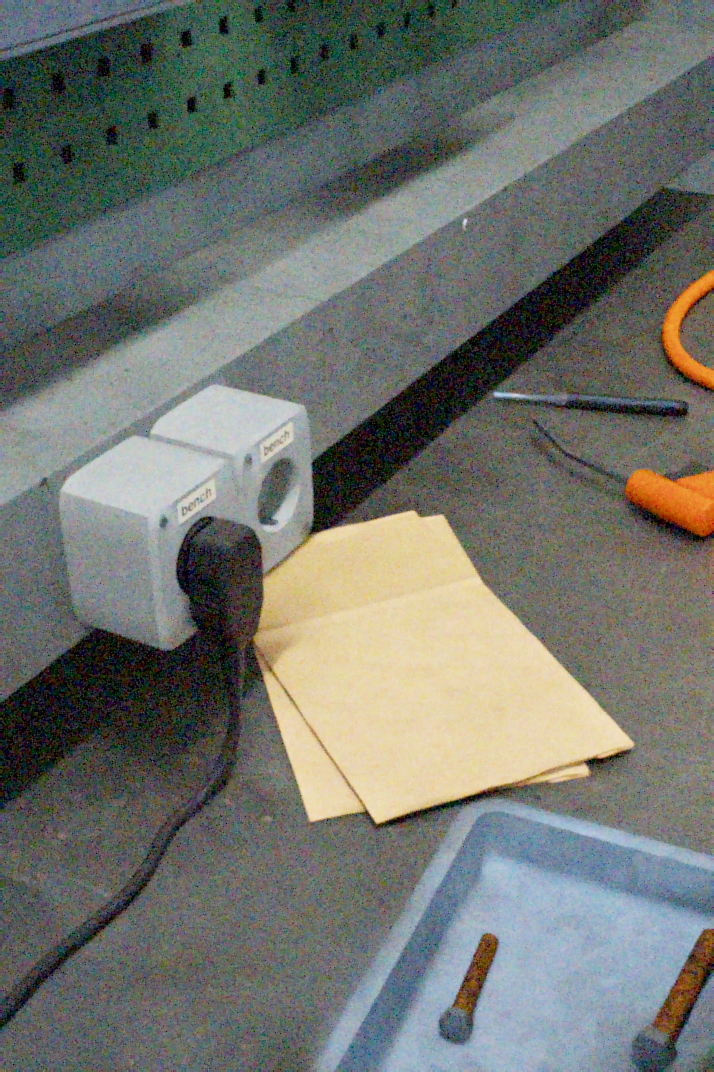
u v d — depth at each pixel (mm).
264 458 745
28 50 620
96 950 670
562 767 770
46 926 684
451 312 1027
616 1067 607
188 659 865
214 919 685
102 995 647
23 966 663
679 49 1401
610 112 1214
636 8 1514
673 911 678
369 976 614
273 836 732
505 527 990
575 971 651
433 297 996
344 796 754
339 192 1046
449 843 682
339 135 1069
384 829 735
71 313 858
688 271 1396
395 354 968
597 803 748
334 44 995
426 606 900
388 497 1029
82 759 788
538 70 1342
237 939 674
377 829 735
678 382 1182
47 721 817
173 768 780
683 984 625
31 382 776
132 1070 612
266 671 852
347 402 926
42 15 623
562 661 855
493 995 641
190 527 702
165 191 907
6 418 739
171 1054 619
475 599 906
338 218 997
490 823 702
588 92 1271
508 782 755
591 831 687
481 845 703
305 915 686
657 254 1438
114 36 802
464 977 636
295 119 976
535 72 1338
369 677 837
